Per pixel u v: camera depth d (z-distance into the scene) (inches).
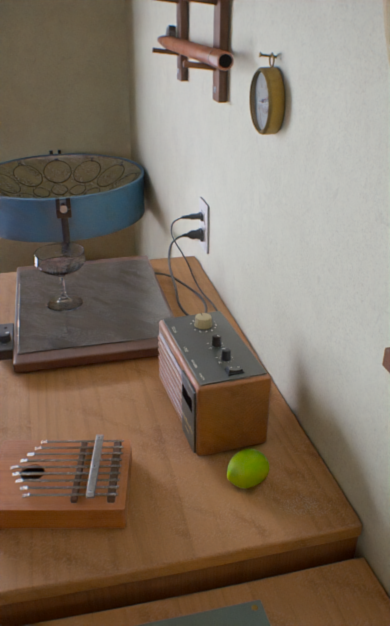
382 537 27.71
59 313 46.00
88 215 72.70
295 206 33.61
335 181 28.53
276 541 28.41
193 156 55.61
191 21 50.94
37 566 26.96
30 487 29.02
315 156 30.35
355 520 29.52
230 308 49.05
